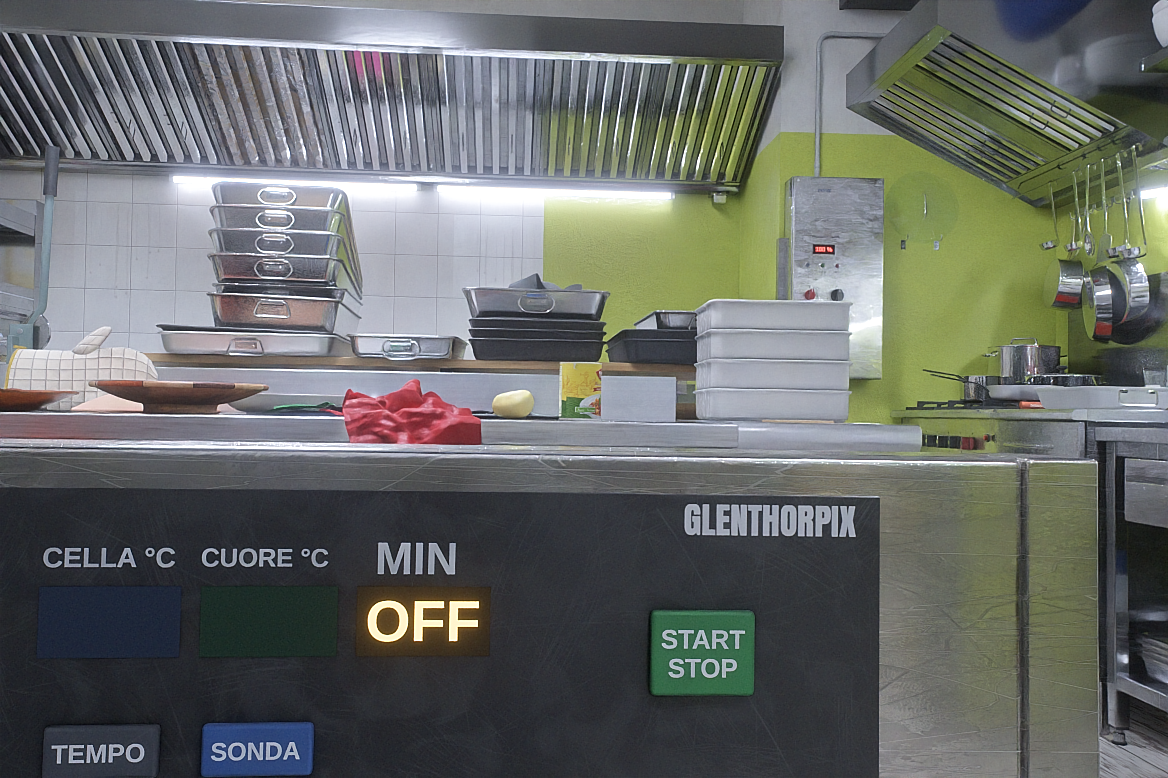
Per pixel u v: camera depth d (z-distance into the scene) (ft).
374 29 13.764
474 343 8.228
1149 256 12.628
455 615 1.331
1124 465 9.619
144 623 1.306
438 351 8.085
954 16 11.503
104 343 16.278
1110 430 9.558
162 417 5.601
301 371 7.854
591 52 13.946
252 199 8.360
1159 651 9.181
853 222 14.088
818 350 7.225
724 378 7.198
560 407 6.231
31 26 13.479
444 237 16.668
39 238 16.061
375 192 16.614
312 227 8.359
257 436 5.631
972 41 11.509
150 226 16.371
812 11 14.602
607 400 8.001
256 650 1.314
